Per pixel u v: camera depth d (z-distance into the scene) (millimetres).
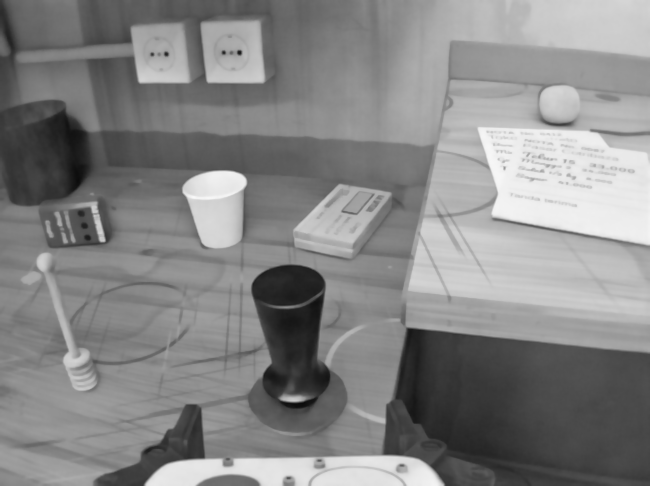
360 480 172
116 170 748
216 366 419
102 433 363
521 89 555
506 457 871
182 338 448
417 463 187
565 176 364
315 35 611
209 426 369
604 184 352
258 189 676
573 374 757
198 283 513
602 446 812
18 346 441
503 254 294
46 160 648
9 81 717
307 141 679
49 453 347
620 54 532
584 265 282
